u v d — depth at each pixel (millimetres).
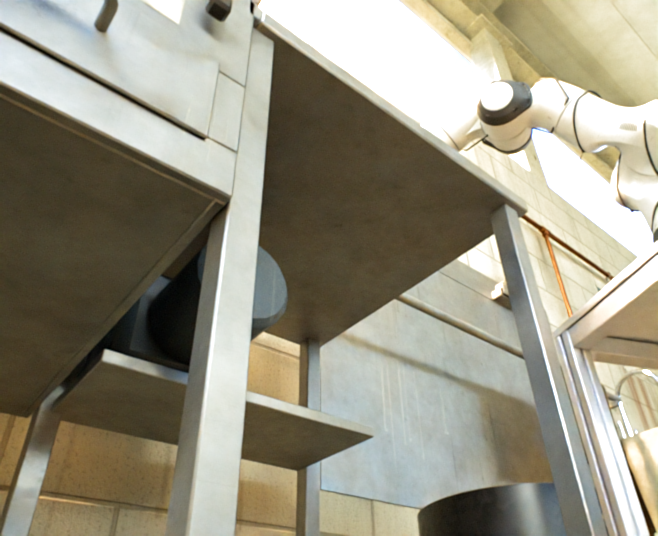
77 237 554
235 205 533
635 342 1059
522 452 1888
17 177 489
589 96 1207
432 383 1743
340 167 907
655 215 1052
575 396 970
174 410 898
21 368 768
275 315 803
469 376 1896
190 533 360
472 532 1040
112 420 921
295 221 1008
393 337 1724
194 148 515
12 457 918
